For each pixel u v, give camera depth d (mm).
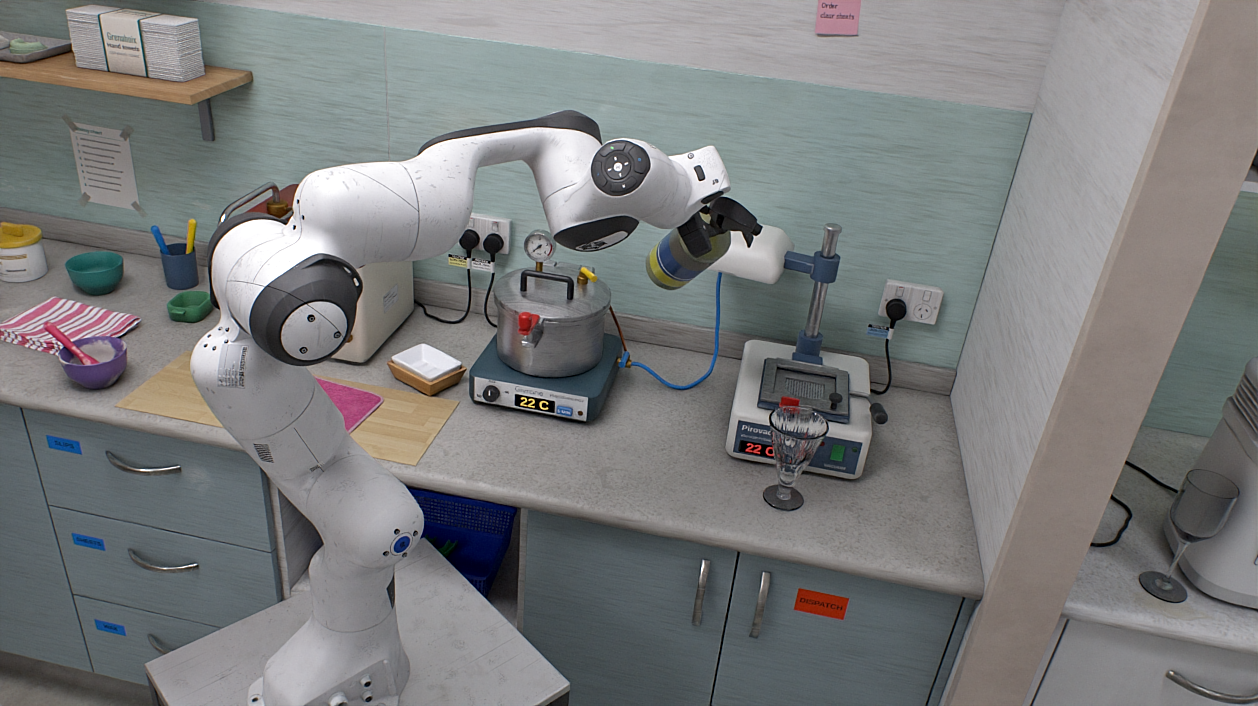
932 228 1857
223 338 995
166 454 1735
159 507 1805
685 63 1808
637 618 1694
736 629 1660
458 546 2023
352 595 1230
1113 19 1350
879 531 1586
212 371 983
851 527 1589
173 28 1817
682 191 1206
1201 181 1105
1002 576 1421
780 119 1816
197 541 1828
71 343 1734
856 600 1577
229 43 1967
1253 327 1824
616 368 1915
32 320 1920
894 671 1633
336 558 1170
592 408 1761
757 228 1434
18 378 1755
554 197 1180
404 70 1919
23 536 1925
